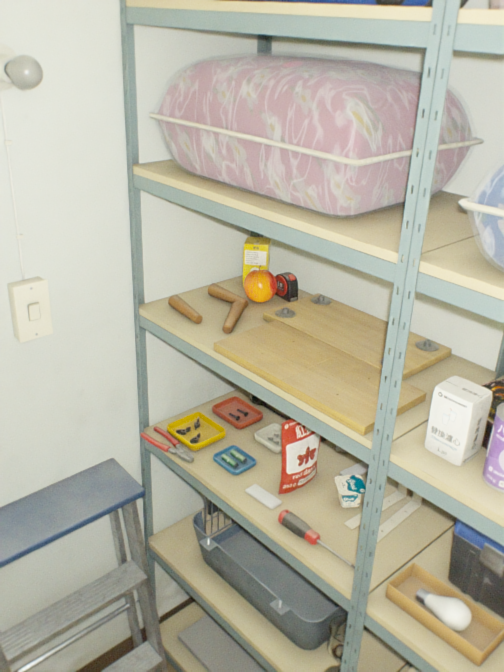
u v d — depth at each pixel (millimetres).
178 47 1438
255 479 1564
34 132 1290
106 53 1333
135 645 1849
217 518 1977
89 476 1649
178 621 2089
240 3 1062
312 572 1338
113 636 1983
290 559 1383
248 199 1208
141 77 1403
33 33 1224
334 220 1108
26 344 1440
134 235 1485
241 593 1707
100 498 1590
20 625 1557
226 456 1609
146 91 1423
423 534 1420
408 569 1290
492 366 1362
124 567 1728
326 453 1666
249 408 1825
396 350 1016
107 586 1675
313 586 1753
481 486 1018
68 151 1351
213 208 1254
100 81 1345
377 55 1362
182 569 1794
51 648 1675
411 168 908
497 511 968
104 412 1656
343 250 1042
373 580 1300
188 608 2135
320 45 1461
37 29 1226
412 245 941
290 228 1116
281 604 1533
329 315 1522
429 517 1468
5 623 1678
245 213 1190
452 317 1401
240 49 1550
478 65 1212
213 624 2062
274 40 1555
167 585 2073
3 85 1202
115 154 1425
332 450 1678
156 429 1714
